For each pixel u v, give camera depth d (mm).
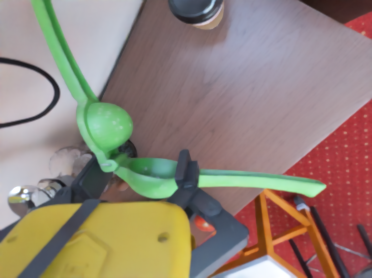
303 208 925
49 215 118
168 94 387
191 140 413
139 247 94
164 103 395
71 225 107
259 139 382
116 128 172
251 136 383
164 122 411
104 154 177
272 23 309
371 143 850
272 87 343
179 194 134
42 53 250
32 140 342
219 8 236
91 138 163
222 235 113
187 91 377
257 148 389
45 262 90
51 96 312
